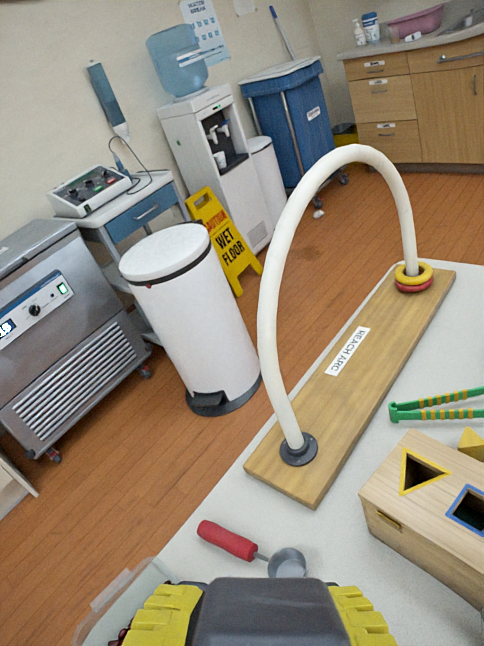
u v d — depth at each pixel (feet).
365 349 2.280
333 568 1.523
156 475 5.271
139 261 4.819
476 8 8.251
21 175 6.367
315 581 0.244
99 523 4.947
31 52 6.001
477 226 7.283
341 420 1.972
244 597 0.221
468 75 7.459
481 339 2.149
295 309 7.067
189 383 5.738
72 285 5.525
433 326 2.335
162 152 8.155
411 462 1.589
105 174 6.284
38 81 6.184
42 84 6.242
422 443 1.479
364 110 9.381
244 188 8.195
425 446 1.466
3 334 4.885
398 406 1.921
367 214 8.887
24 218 6.553
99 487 5.395
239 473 1.992
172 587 0.480
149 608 0.432
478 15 7.901
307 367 5.913
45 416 5.579
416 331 2.265
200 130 7.190
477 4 8.217
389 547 1.516
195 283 4.783
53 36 6.173
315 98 9.082
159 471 5.306
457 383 1.991
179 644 0.356
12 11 5.753
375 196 9.436
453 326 2.286
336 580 1.483
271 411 5.494
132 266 4.790
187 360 5.370
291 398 2.253
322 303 6.961
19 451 6.436
